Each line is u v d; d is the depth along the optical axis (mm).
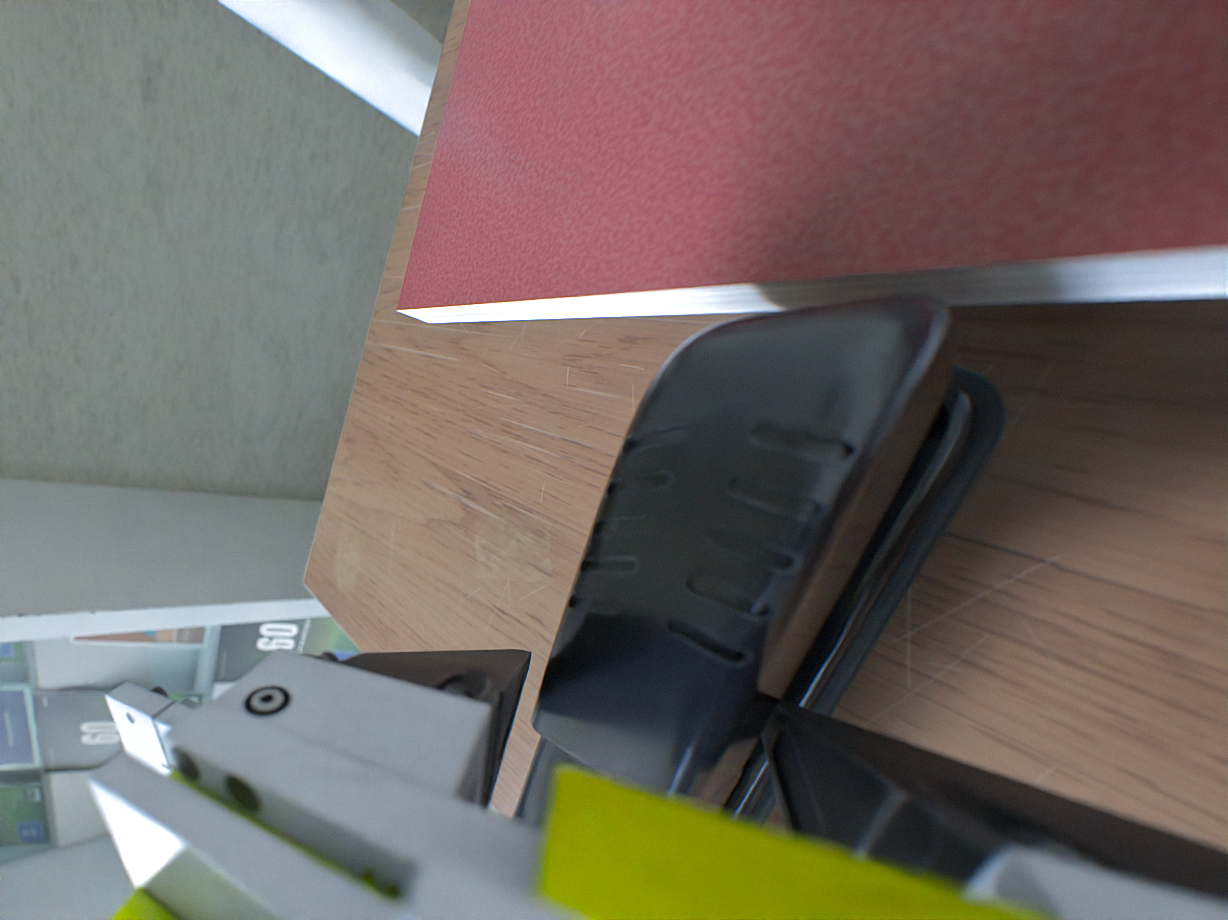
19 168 468
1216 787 73
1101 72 53
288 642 757
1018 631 87
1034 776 87
